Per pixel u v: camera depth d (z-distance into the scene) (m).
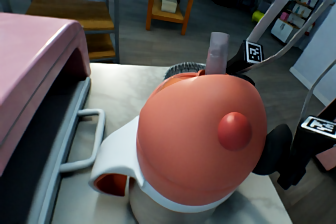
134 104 0.196
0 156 0.055
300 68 2.227
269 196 0.153
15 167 0.093
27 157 0.102
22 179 0.090
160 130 0.050
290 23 3.535
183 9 3.287
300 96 1.813
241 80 0.068
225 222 0.122
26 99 0.076
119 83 0.215
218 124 0.050
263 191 0.156
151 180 0.056
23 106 0.073
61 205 0.093
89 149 0.133
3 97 0.060
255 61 0.115
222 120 0.050
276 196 0.155
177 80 0.068
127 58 1.319
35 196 0.087
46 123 0.128
